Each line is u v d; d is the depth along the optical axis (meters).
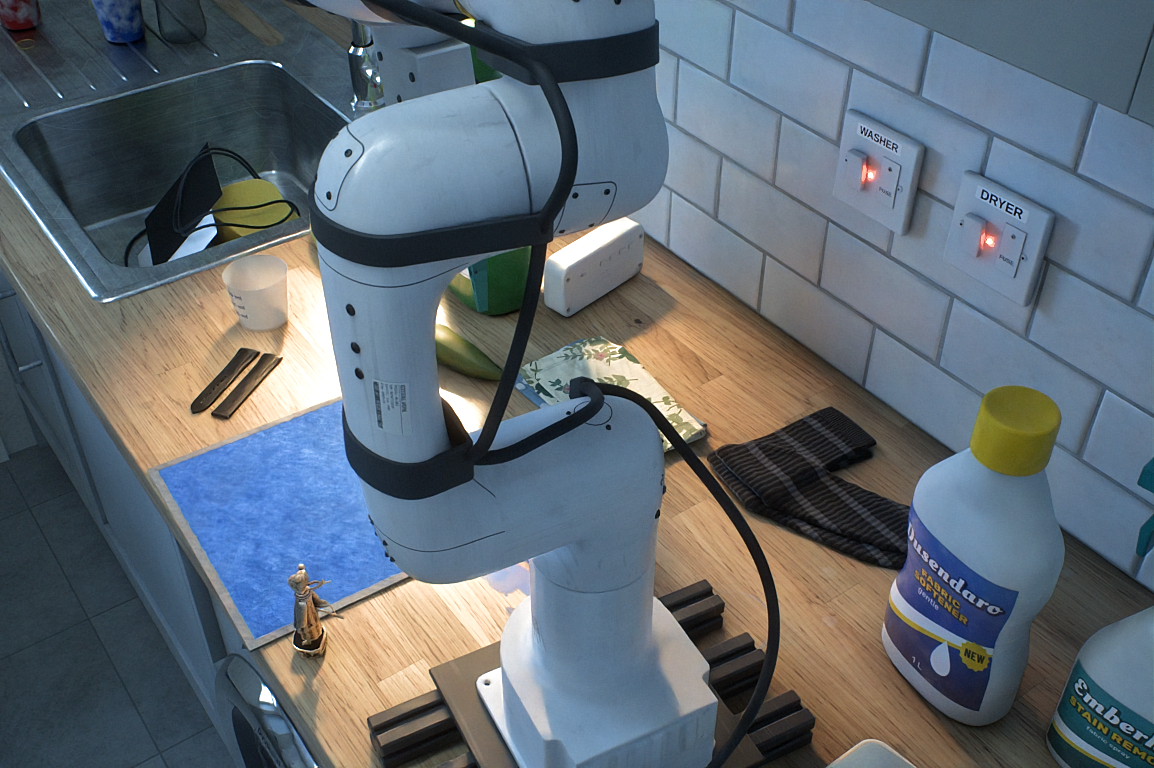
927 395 1.146
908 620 0.920
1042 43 0.523
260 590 1.019
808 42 1.101
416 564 0.666
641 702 0.803
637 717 0.795
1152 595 1.019
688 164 1.312
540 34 0.550
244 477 1.122
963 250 1.019
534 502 0.675
